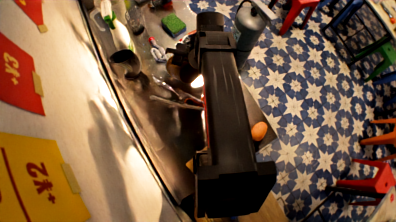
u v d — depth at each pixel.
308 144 1.554
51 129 0.175
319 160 1.527
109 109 0.463
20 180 0.095
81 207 0.154
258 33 1.125
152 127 0.650
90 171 0.216
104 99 0.463
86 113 0.301
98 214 0.176
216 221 0.962
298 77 1.694
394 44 2.018
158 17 0.753
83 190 0.177
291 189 1.457
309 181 1.480
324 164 1.521
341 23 1.938
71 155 0.191
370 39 1.946
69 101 0.254
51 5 0.319
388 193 0.767
